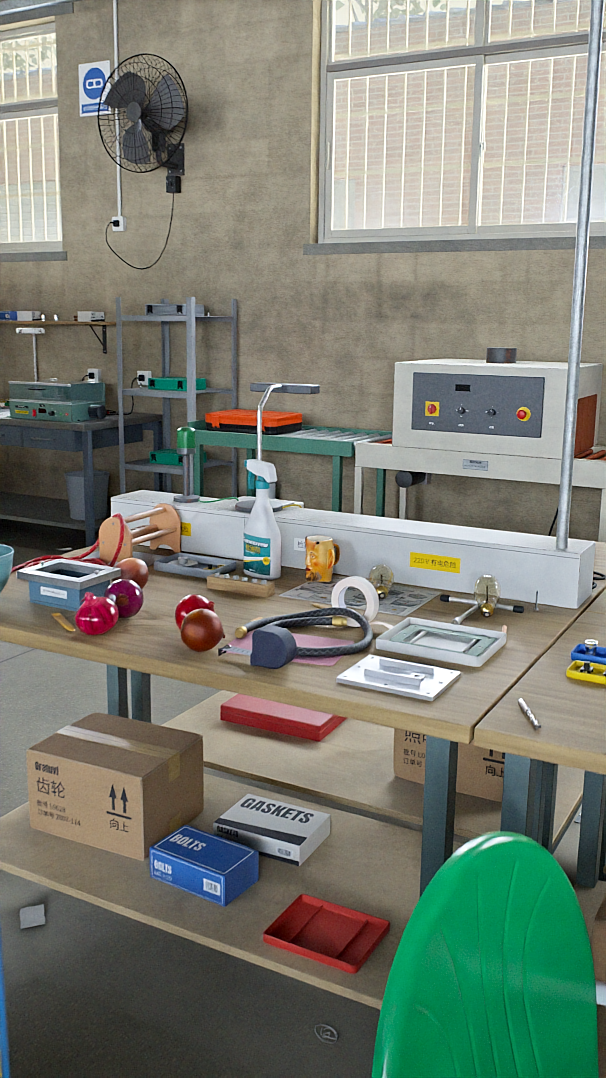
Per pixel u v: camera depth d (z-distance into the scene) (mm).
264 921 1967
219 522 2483
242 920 1969
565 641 1870
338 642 1840
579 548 2103
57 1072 1854
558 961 1211
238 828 2227
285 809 2316
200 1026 1981
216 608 2057
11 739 3320
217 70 5589
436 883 1035
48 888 2456
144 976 2131
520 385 4262
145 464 5778
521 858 1153
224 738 2825
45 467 6750
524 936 1165
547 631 1929
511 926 1144
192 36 5627
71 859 2183
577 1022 1224
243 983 2113
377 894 2064
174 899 2037
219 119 5638
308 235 5498
